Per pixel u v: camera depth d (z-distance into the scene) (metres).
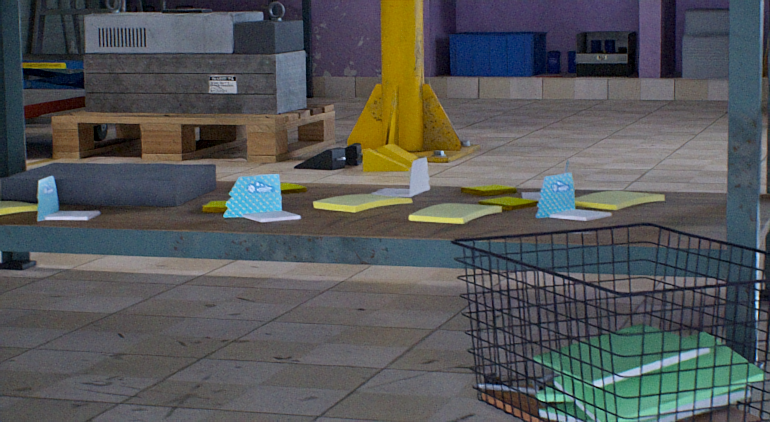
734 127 2.602
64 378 2.707
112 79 5.973
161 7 7.189
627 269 2.684
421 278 3.528
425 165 3.343
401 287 3.432
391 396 2.562
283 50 5.860
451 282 3.478
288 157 5.778
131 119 5.804
